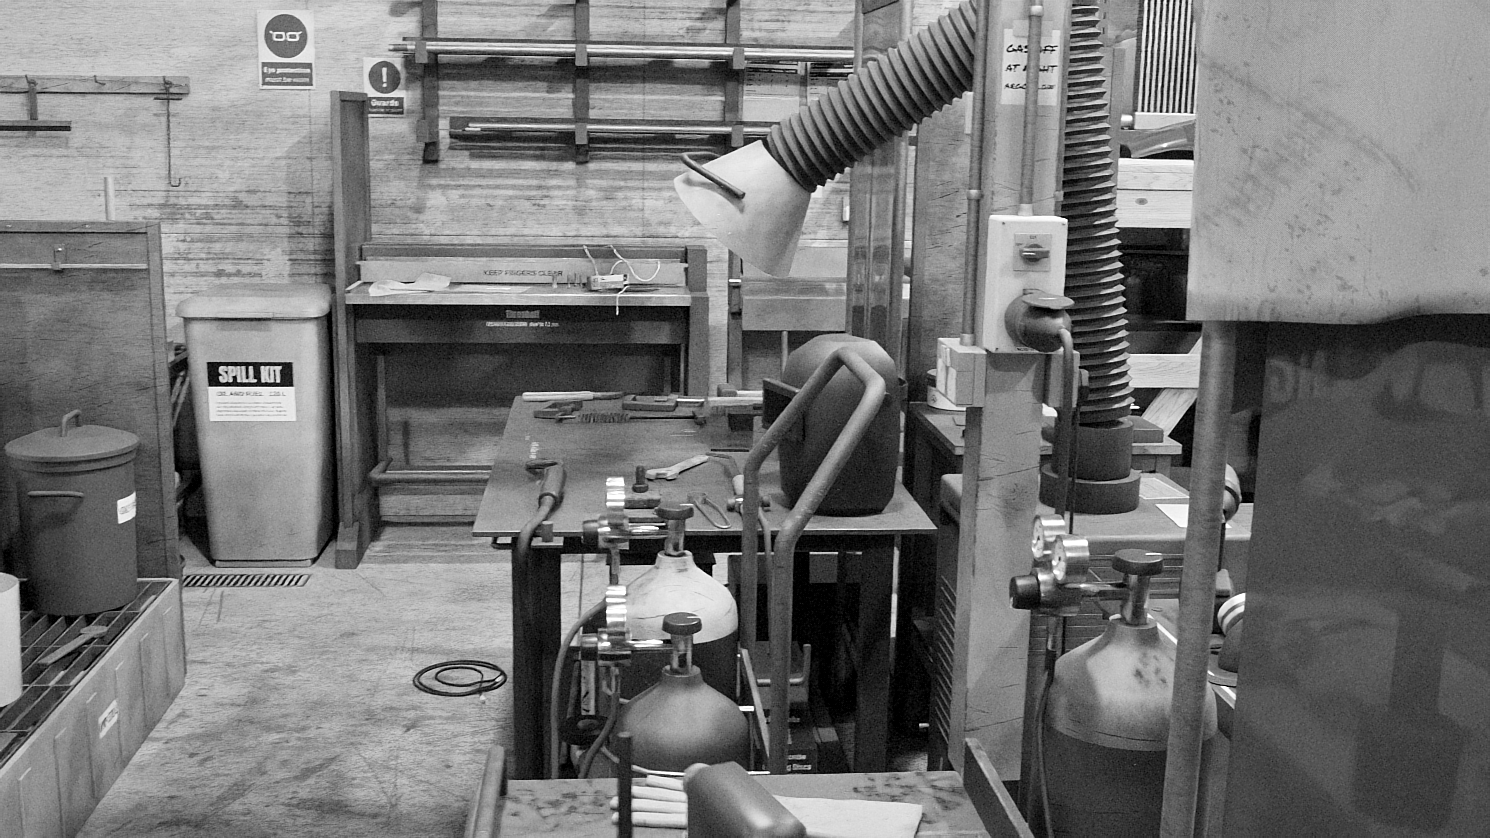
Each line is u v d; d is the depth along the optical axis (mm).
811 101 2862
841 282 5395
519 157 5491
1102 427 2776
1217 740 2728
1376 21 1098
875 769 2657
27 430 3884
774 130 2875
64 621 3640
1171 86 5054
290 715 3816
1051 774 1629
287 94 5372
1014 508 2339
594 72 5454
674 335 5124
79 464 3557
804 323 5349
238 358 4847
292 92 5372
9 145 5319
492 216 5524
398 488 5694
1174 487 2992
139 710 3591
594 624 3131
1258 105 1122
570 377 5316
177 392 5547
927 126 3534
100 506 3616
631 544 2539
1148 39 5019
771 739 1965
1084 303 2732
